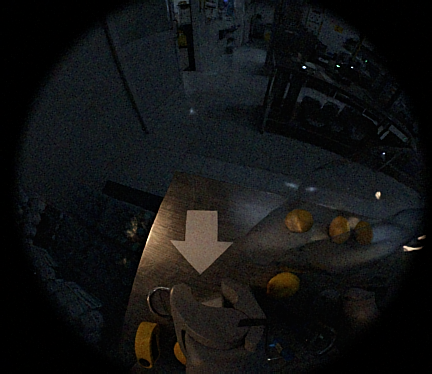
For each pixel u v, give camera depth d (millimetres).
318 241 287
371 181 1320
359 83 2019
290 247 284
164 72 1387
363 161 1472
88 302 252
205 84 2155
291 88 1298
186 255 276
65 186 699
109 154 1098
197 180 357
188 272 261
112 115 987
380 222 298
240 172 1317
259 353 60
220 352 61
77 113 649
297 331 121
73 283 288
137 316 205
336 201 1192
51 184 577
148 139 1513
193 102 1859
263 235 298
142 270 256
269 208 326
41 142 442
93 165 942
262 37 6372
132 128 1304
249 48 4017
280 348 152
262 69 2692
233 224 309
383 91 794
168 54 1286
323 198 1207
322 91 2411
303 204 331
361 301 117
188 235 295
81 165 819
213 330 77
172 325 204
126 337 174
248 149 1448
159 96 1500
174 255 275
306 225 259
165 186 1241
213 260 273
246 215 319
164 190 1223
